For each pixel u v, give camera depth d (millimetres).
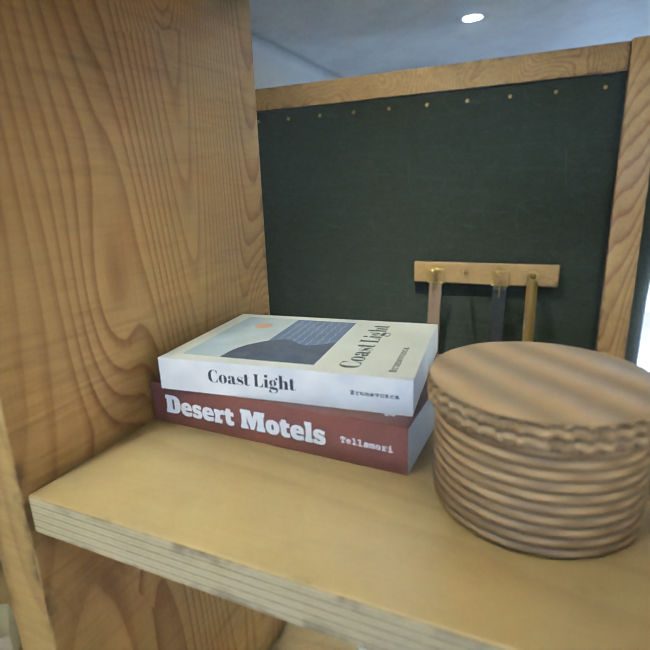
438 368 293
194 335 456
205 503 300
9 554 336
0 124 283
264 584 247
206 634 512
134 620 413
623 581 231
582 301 1347
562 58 1220
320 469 332
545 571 239
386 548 258
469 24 2105
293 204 1623
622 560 244
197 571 266
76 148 329
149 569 283
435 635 213
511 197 1353
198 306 459
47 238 315
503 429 236
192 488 316
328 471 329
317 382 345
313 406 349
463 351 321
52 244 318
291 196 1619
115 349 372
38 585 331
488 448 247
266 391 361
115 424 378
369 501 297
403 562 248
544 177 1308
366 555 253
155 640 439
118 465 346
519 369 287
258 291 553
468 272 1433
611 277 1291
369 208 1522
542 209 1329
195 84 431
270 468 335
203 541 267
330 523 278
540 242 1352
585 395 249
